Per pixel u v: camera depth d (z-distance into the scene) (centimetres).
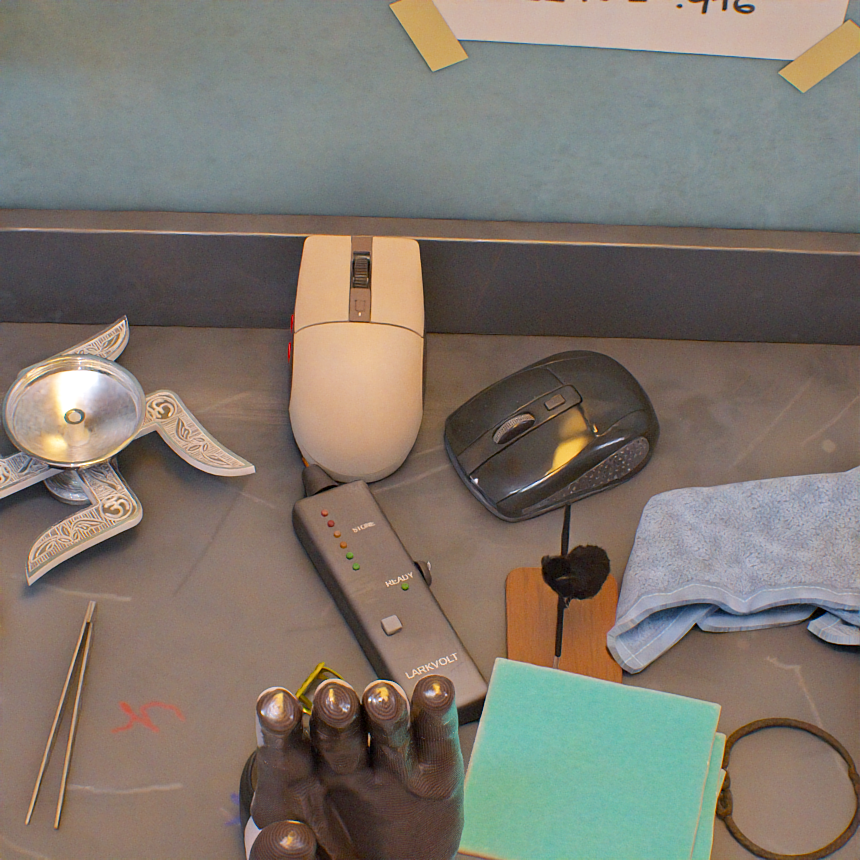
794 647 108.3
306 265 111.6
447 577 109.9
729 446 116.1
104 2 104.8
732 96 109.7
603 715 97.6
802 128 111.4
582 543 111.7
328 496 110.2
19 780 101.4
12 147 111.8
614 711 97.8
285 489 112.9
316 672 104.5
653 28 106.3
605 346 120.1
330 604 108.6
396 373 109.6
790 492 110.2
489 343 119.8
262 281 116.8
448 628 105.6
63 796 100.7
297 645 106.9
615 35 106.6
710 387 118.6
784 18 105.8
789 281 117.1
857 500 109.1
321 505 109.8
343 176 113.7
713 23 106.1
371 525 109.2
